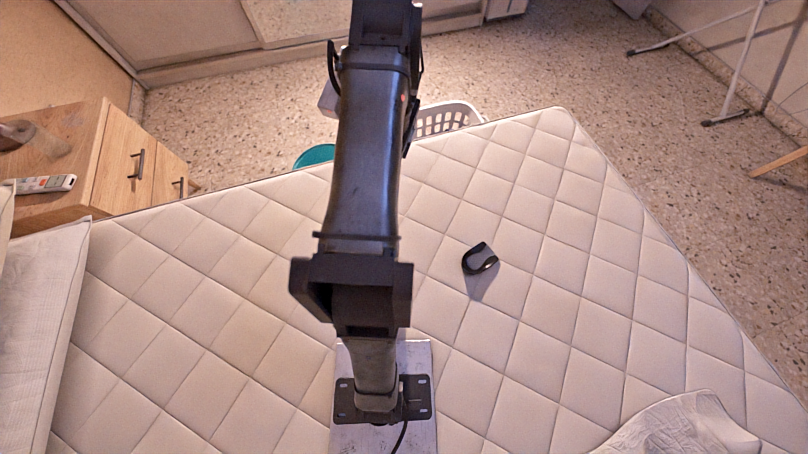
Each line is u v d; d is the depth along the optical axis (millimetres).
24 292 493
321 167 759
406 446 479
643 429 498
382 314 232
